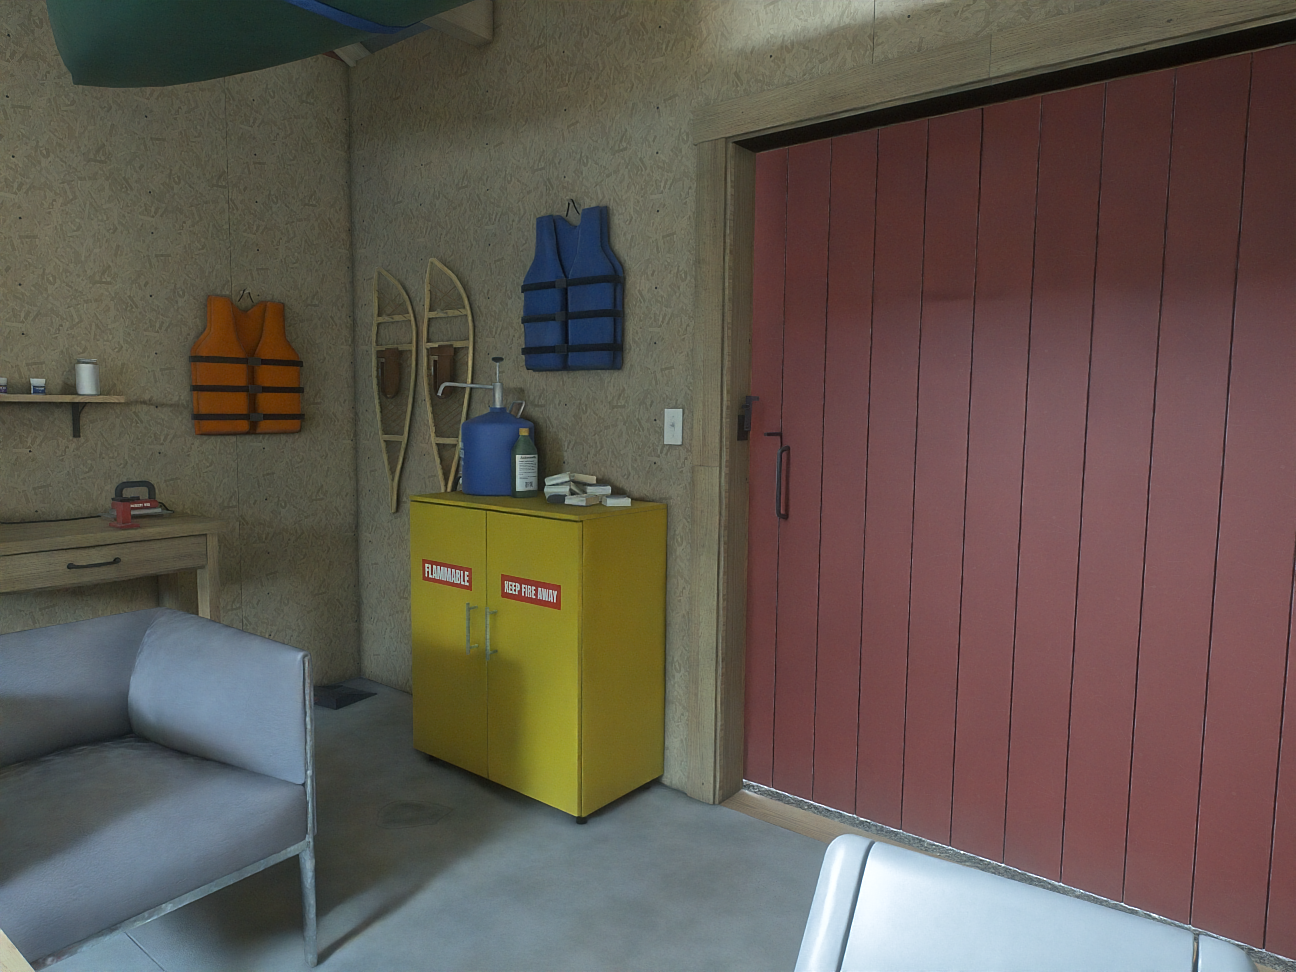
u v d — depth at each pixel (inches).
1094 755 85.22
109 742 75.91
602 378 113.93
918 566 95.29
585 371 115.77
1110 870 84.97
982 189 88.44
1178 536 79.50
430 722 115.04
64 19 77.10
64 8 75.39
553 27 115.40
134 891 61.99
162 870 63.55
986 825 92.40
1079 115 82.41
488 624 103.91
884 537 97.58
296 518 143.22
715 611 103.97
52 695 74.62
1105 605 83.73
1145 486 80.93
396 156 138.66
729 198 99.67
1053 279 84.77
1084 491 84.25
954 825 94.62
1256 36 69.84
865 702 100.36
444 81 130.08
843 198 98.06
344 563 150.89
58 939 58.24
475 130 126.43
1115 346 81.75
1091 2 75.29
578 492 107.37
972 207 89.18
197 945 77.62
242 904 84.04
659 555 107.67
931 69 83.57
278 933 79.51
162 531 110.00
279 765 72.63
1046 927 27.71
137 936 78.83
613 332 109.43
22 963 30.95
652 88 105.74
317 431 145.20
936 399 92.83
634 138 107.99
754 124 96.22
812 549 103.44
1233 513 76.73
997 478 89.36
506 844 96.08
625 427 111.97
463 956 76.48
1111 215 81.25
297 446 142.53
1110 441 82.53
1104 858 85.25
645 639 106.51
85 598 119.24
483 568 106.15
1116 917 27.37
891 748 98.69
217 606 117.12
